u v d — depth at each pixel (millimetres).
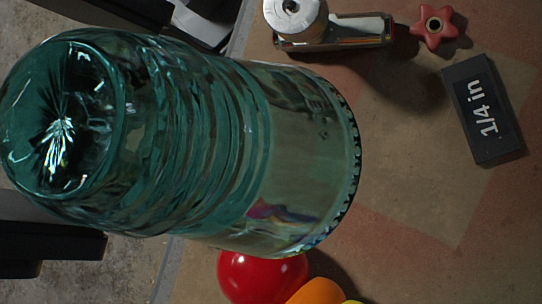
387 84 383
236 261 351
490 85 360
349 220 386
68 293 1487
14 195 135
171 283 419
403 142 379
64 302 1489
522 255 357
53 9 135
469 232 366
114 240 1457
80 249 123
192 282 414
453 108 372
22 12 1560
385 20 366
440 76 375
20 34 1558
